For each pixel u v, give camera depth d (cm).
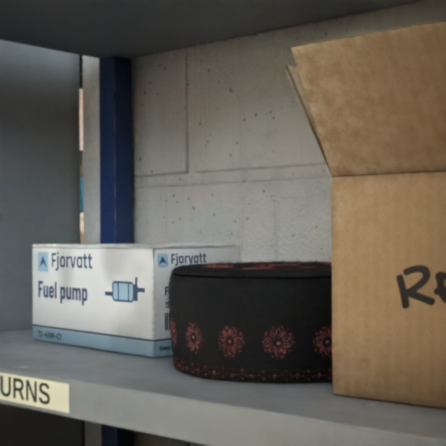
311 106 57.6
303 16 90.3
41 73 114.5
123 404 63.2
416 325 55.7
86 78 116.9
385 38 52.1
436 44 50.5
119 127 110.2
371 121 55.6
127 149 111.2
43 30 95.7
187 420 59.1
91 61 115.9
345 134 57.3
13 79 111.4
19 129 111.9
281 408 55.4
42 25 93.4
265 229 98.5
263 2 84.7
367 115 55.6
